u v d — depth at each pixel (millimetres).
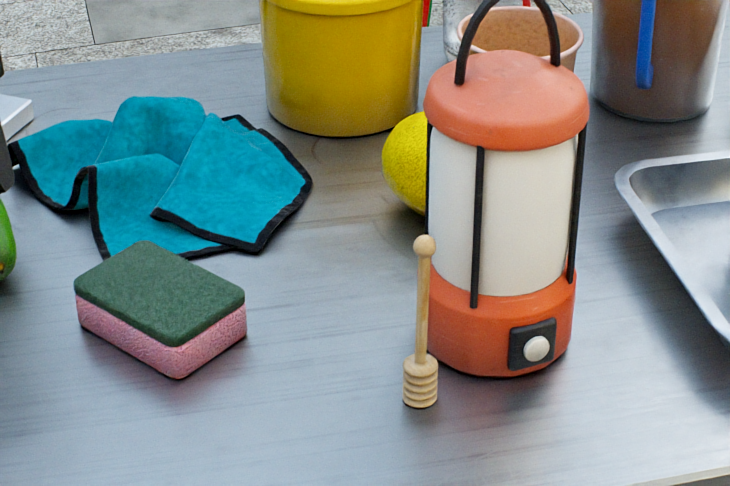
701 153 1043
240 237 933
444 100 745
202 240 937
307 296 888
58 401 799
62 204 974
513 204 755
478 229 762
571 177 770
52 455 760
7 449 763
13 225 959
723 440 769
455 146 752
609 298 885
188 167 970
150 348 815
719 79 1148
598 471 749
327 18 1002
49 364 828
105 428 779
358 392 807
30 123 1084
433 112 751
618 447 766
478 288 790
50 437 772
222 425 782
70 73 1158
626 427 780
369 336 852
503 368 810
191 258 922
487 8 728
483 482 743
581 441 770
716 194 983
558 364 829
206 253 925
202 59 1178
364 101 1044
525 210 758
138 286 841
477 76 746
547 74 750
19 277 905
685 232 948
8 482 740
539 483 742
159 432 777
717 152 983
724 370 822
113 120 997
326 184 1004
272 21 1031
